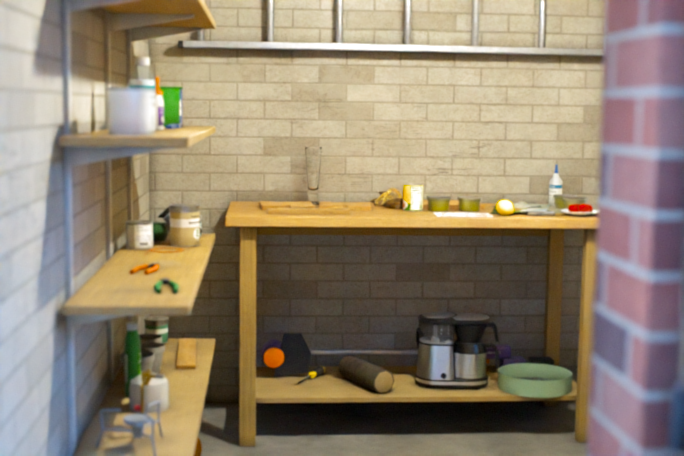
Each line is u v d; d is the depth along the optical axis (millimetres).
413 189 4108
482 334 4198
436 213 4052
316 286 4539
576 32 4503
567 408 4547
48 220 2328
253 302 3914
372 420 4337
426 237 4552
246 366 3939
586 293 4008
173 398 3063
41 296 2256
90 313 2413
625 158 1402
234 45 4318
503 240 4579
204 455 3866
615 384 1436
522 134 4534
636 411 1354
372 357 4592
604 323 1484
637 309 1354
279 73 4427
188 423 2823
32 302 2166
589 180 4578
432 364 4171
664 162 1297
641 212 1342
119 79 3480
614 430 1437
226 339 4535
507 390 4134
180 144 2387
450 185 4535
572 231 4598
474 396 4082
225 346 4538
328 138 4473
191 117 4419
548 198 4573
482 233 4471
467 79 4490
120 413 2904
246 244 3889
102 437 2690
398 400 4060
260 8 4391
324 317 4556
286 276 4524
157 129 3033
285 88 4436
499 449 3984
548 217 3969
